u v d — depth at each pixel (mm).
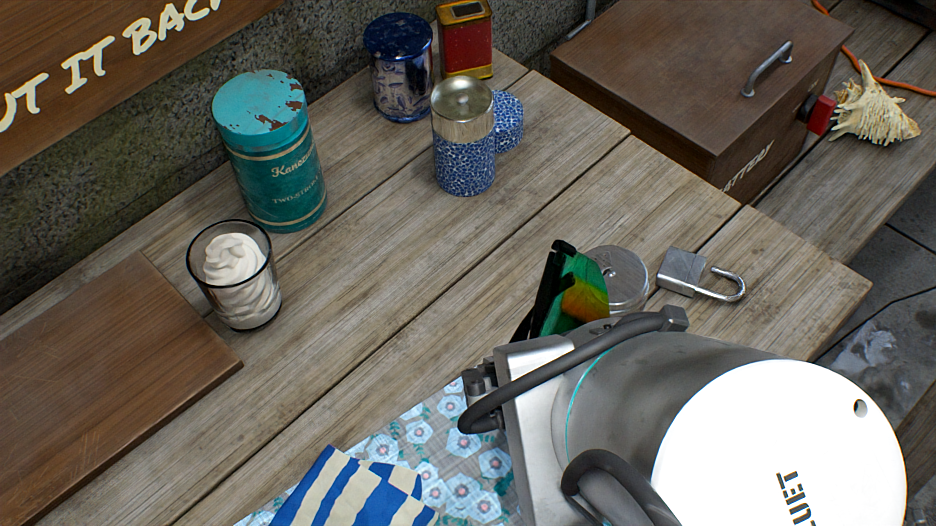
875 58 1658
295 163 885
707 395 326
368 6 1050
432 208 971
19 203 854
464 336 878
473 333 880
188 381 843
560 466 460
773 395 324
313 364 865
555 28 1382
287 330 888
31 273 912
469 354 866
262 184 893
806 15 1338
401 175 1000
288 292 914
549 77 1454
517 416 456
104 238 956
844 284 900
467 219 961
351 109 1061
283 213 930
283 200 914
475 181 961
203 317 903
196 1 845
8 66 745
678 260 900
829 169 1509
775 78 1264
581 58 1299
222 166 1015
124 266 922
